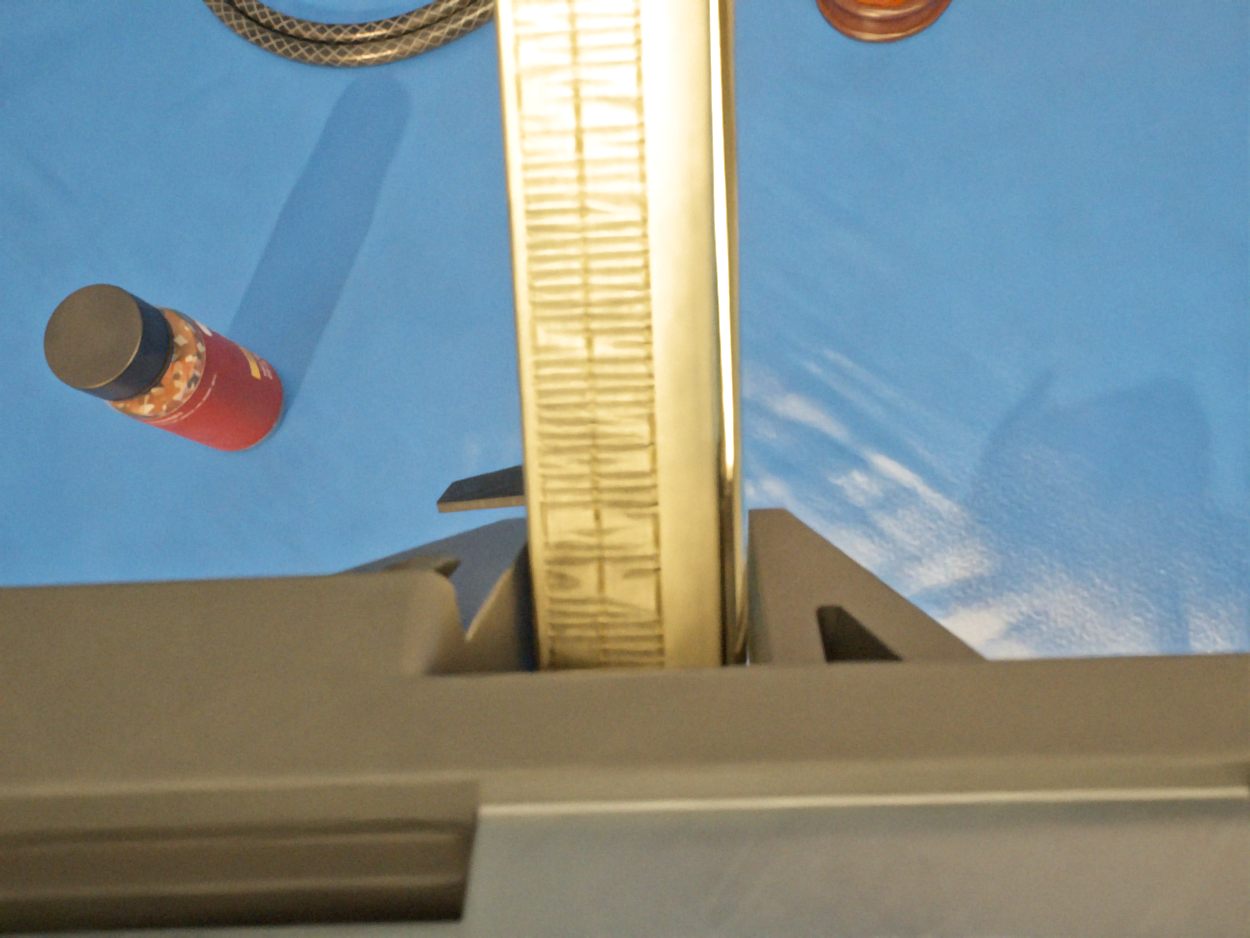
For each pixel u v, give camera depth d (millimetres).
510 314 523
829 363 487
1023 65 497
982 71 500
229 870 58
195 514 535
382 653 57
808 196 505
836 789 50
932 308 483
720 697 53
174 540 534
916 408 476
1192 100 479
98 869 58
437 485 513
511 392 515
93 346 425
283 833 59
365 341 535
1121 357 463
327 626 59
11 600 63
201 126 579
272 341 545
